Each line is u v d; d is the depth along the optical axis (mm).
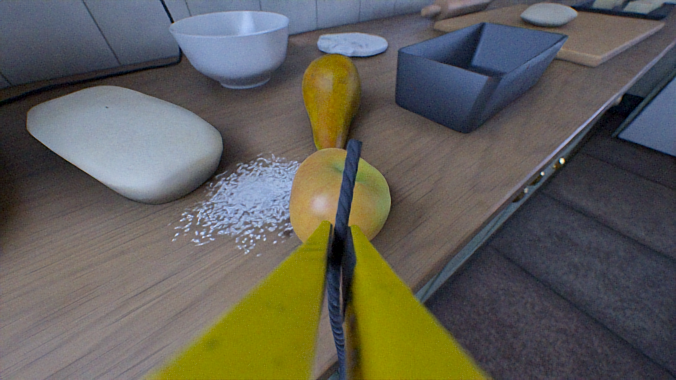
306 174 139
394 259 173
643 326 961
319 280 50
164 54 487
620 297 1040
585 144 1848
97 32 417
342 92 253
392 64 461
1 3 346
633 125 1756
